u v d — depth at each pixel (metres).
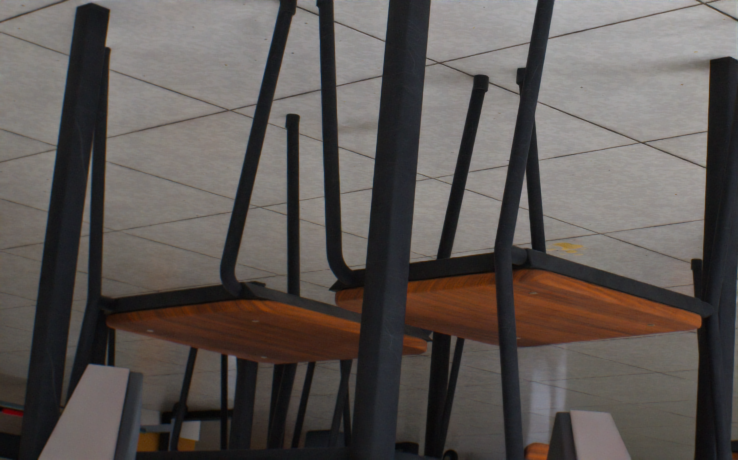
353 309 2.595
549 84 3.066
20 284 5.139
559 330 2.645
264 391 6.844
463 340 5.095
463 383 6.295
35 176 3.912
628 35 2.811
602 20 2.755
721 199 2.642
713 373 2.567
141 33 2.951
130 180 3.883
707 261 2.789
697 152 3.396
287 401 3.141
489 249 4.275
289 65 3.059
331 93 2.632
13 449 9.143
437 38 2.881
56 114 3.437
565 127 3.297
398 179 2.276
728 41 2.808
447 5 2.737
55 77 3.212
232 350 3.028
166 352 6.117
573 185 3.676
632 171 3.549
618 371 5.842
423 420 7.321
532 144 2.936
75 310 5.474
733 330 2.763
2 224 4.398
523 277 2.334
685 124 3.233
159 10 2.839
